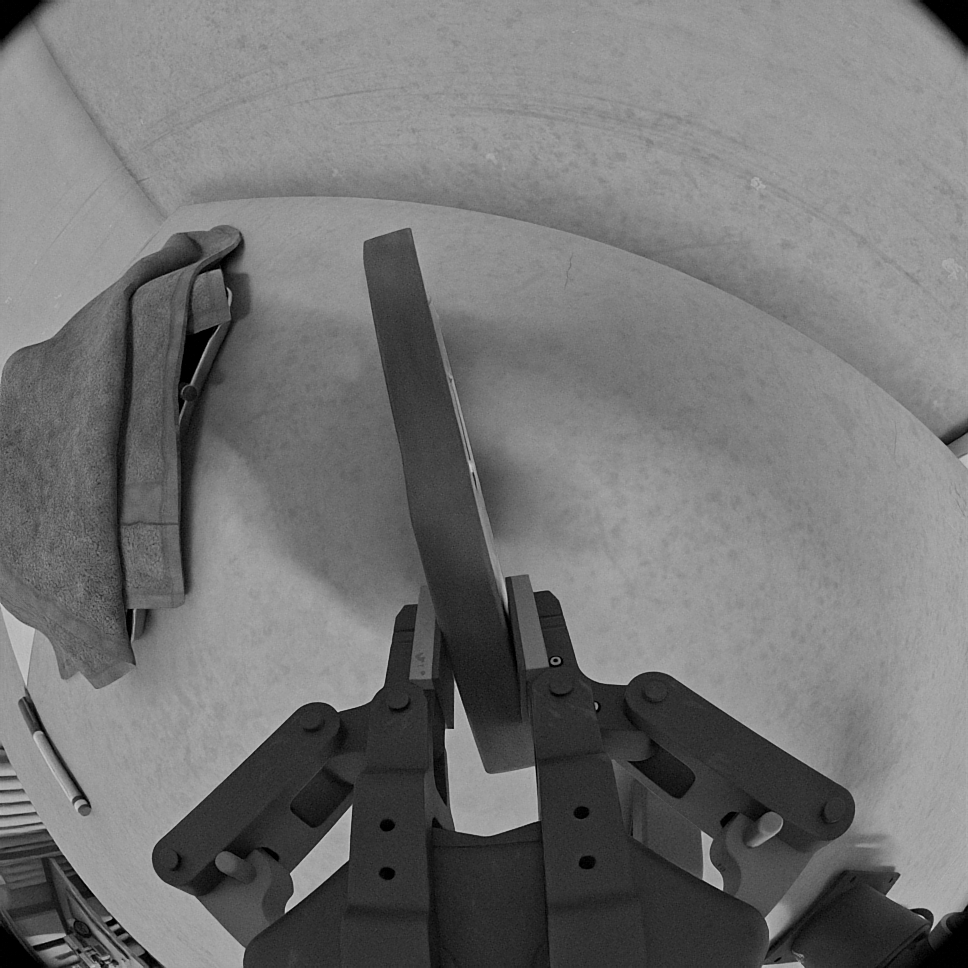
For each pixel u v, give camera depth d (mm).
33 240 210
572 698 73
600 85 127
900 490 145
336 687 154
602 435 175
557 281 205
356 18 111
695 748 56
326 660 158
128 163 277
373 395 194
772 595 144
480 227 226
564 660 88
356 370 200
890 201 83
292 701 153
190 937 88
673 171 158
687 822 96
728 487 161
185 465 198
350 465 184
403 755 64
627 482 167
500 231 223
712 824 52
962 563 120
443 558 97
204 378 209
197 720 152
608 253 209
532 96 149
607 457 172
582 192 203
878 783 95
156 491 166
